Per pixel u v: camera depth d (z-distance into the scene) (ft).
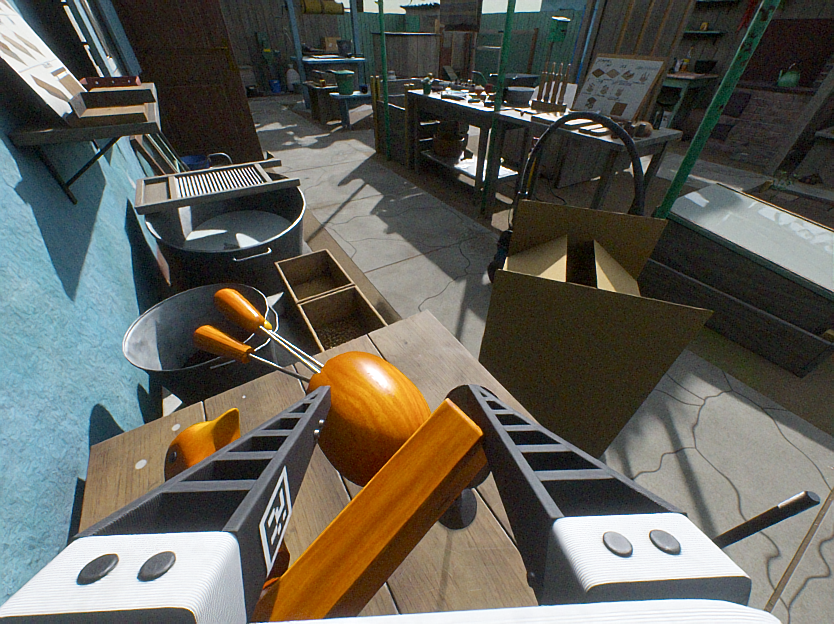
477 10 7.108
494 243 7.814
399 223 8.557
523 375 3.240
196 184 4.273
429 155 11.004
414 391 0.476
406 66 16.611
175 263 5.479
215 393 1.983
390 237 7.975
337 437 0.424
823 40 12.548
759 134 13.229
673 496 3.591
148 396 2.549
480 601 1.138
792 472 3.805
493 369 3.334
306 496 1.386
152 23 8.912
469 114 8.483
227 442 0.469
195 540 0.179
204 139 10.846
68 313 1.941
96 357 2.050
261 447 0.298
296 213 4.613
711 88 15.630
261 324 0.559
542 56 22.507
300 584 0.316
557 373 3.071
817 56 12.786
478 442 0.347
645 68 6.166
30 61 2.287
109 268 2.771
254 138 11.338
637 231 3.479
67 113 2.316
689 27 15.219
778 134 12.801
